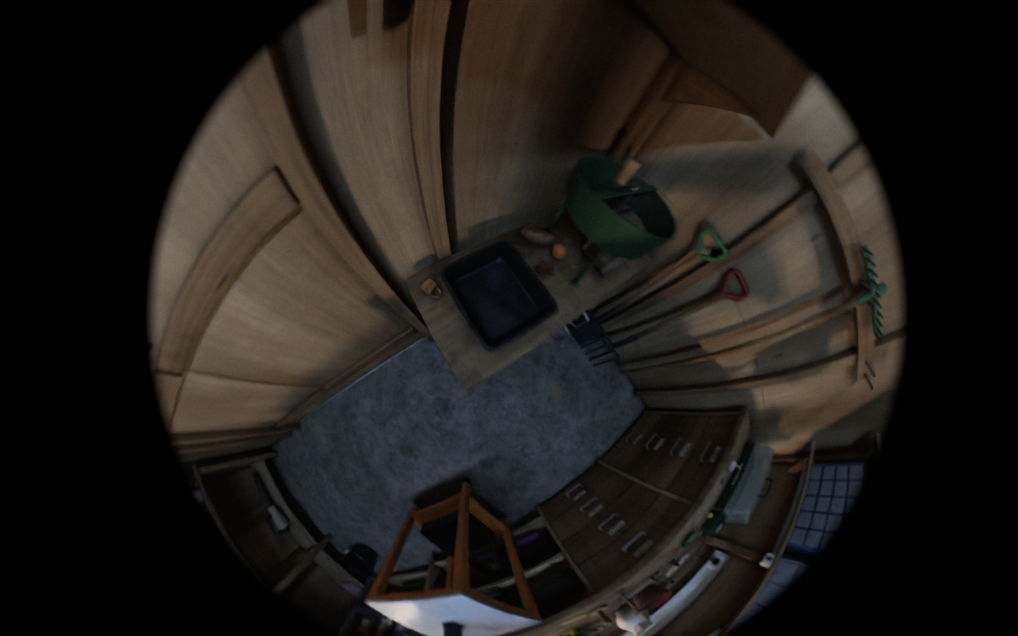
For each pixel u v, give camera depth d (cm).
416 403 101.7
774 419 34.5
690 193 47.5
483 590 26.1
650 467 73.7
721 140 24.0
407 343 102.9
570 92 24.2
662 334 94.3
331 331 46.2
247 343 14.6
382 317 64.6
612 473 89.0
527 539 66.9
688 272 66.1
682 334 82.2
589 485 89.9
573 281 61.6
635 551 29.2
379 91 9.2
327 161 13.1
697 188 43.9
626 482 74.7
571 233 68.9
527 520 87.7
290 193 10.7
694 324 73.6
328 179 15.8
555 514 77.2
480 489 91.5
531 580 34.0
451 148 28.1
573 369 130.8
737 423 48.5
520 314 54.3
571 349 135.0
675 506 39.7
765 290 36.0
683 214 55.1
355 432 82.5
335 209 19.8
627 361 131.4
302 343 36.7
